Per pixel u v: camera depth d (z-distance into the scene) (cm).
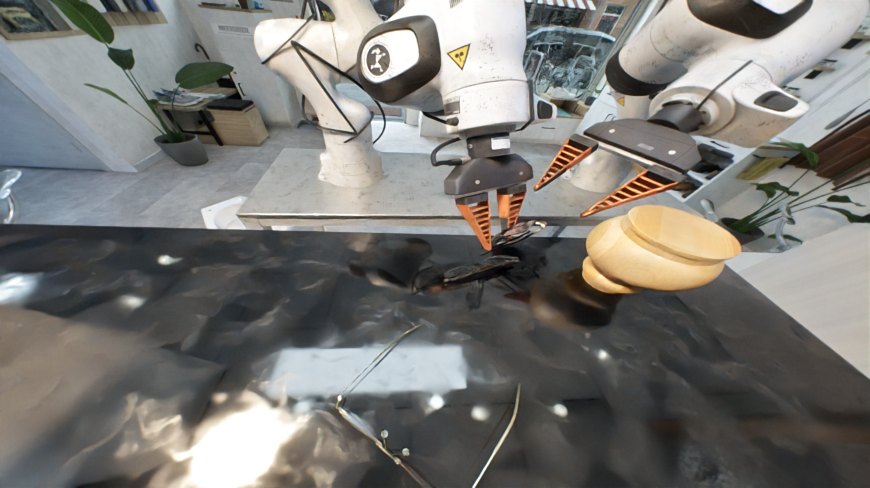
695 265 28.4
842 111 154.5
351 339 31.0
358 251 42.2
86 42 175.0
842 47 151.3
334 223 62.7
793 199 172.4
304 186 67.7
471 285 38.8
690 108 29.3
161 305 32.2
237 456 22.3
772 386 31.0
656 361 32.2
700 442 26.0
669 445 25.6
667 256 28.7
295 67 45.3
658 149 30.1
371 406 26.0
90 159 201.0
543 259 44.5
